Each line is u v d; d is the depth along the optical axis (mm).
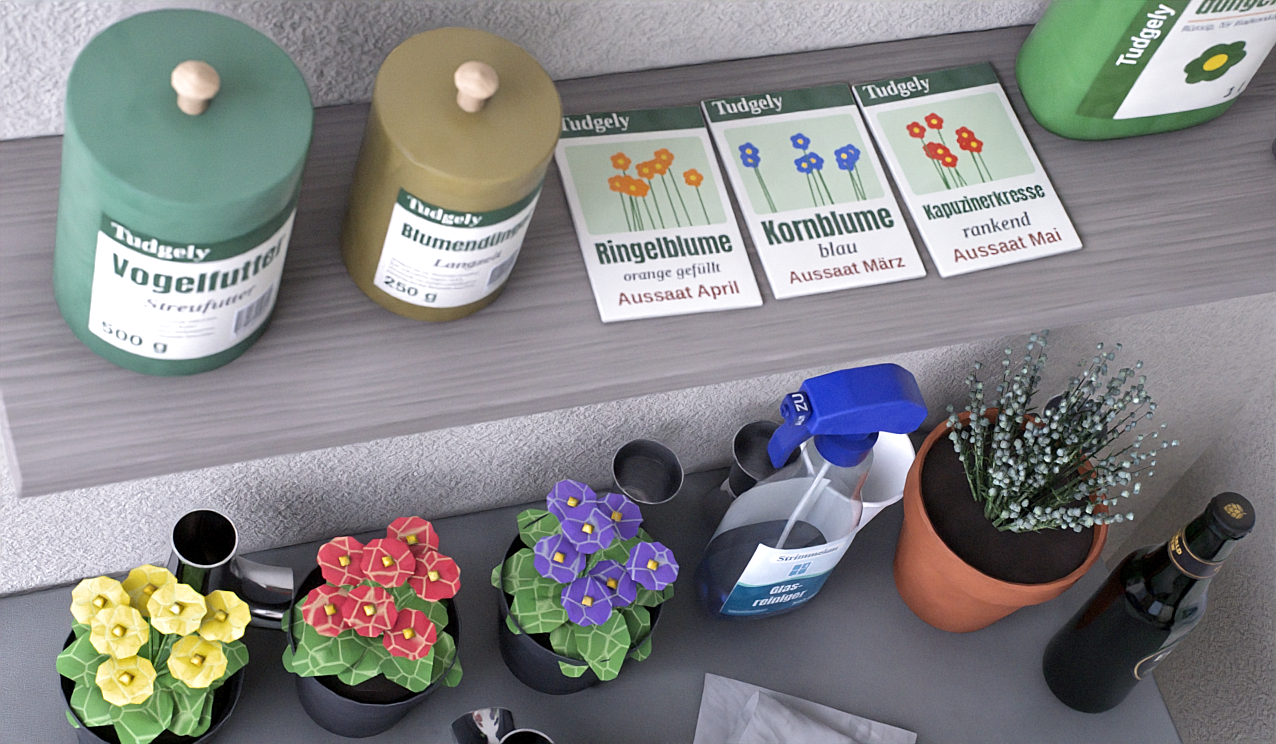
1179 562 1512
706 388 1584
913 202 1237
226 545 1468
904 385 1433
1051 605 1692
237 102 1011
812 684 1618
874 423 1437
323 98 1181
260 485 1508
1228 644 1969
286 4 1111
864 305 1201
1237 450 1917
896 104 1266
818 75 1267
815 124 1247
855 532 1561
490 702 1557
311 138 1013
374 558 1430
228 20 1032
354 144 1177
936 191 1244
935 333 1205
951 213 1239
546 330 1151
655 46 1230
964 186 1249
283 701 1525
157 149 991
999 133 1272
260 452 1095
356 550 1436
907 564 1630
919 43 1294
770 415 1650
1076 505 1610
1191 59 1233
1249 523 1475
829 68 1271
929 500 1583
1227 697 1981
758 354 1172
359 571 1430
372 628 1410
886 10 1267
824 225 1216
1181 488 1995
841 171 1236
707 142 1225
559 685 1550
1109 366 1755
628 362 1153
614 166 1204
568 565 1463
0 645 1501
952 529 1576
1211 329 1754
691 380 1166
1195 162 1298
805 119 1247
